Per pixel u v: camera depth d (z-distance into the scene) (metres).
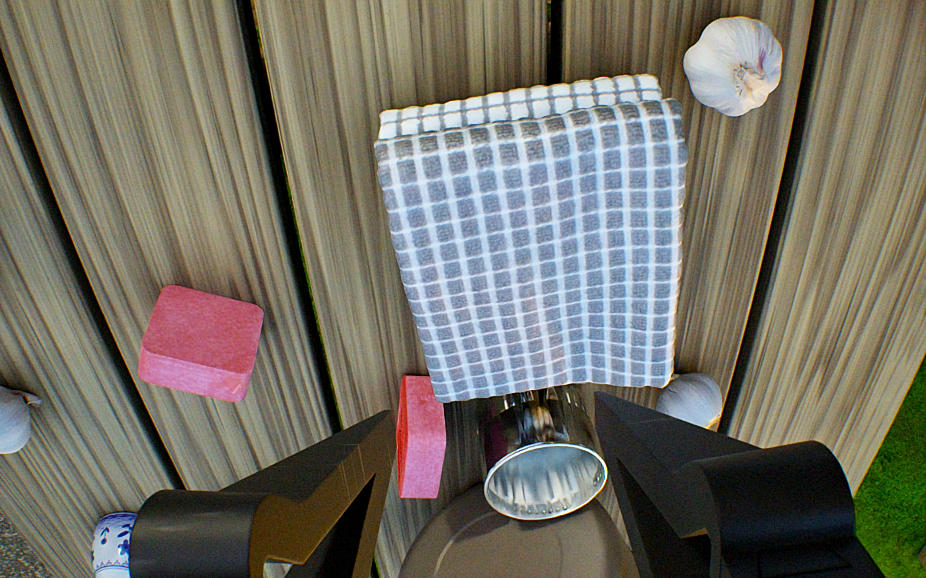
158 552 0.094
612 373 0.401
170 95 0.345
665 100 0.316
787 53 0.357
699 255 0.438
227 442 0.507
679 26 0.345
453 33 0.340
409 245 0.332
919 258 0.454
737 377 0.523
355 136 0.370
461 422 0.513
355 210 0.397
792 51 0.357
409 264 0.339
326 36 0.335
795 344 0.494
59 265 0.400
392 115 0.347
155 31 0.324
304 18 0.328
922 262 0.457
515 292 0.357
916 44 0.355
